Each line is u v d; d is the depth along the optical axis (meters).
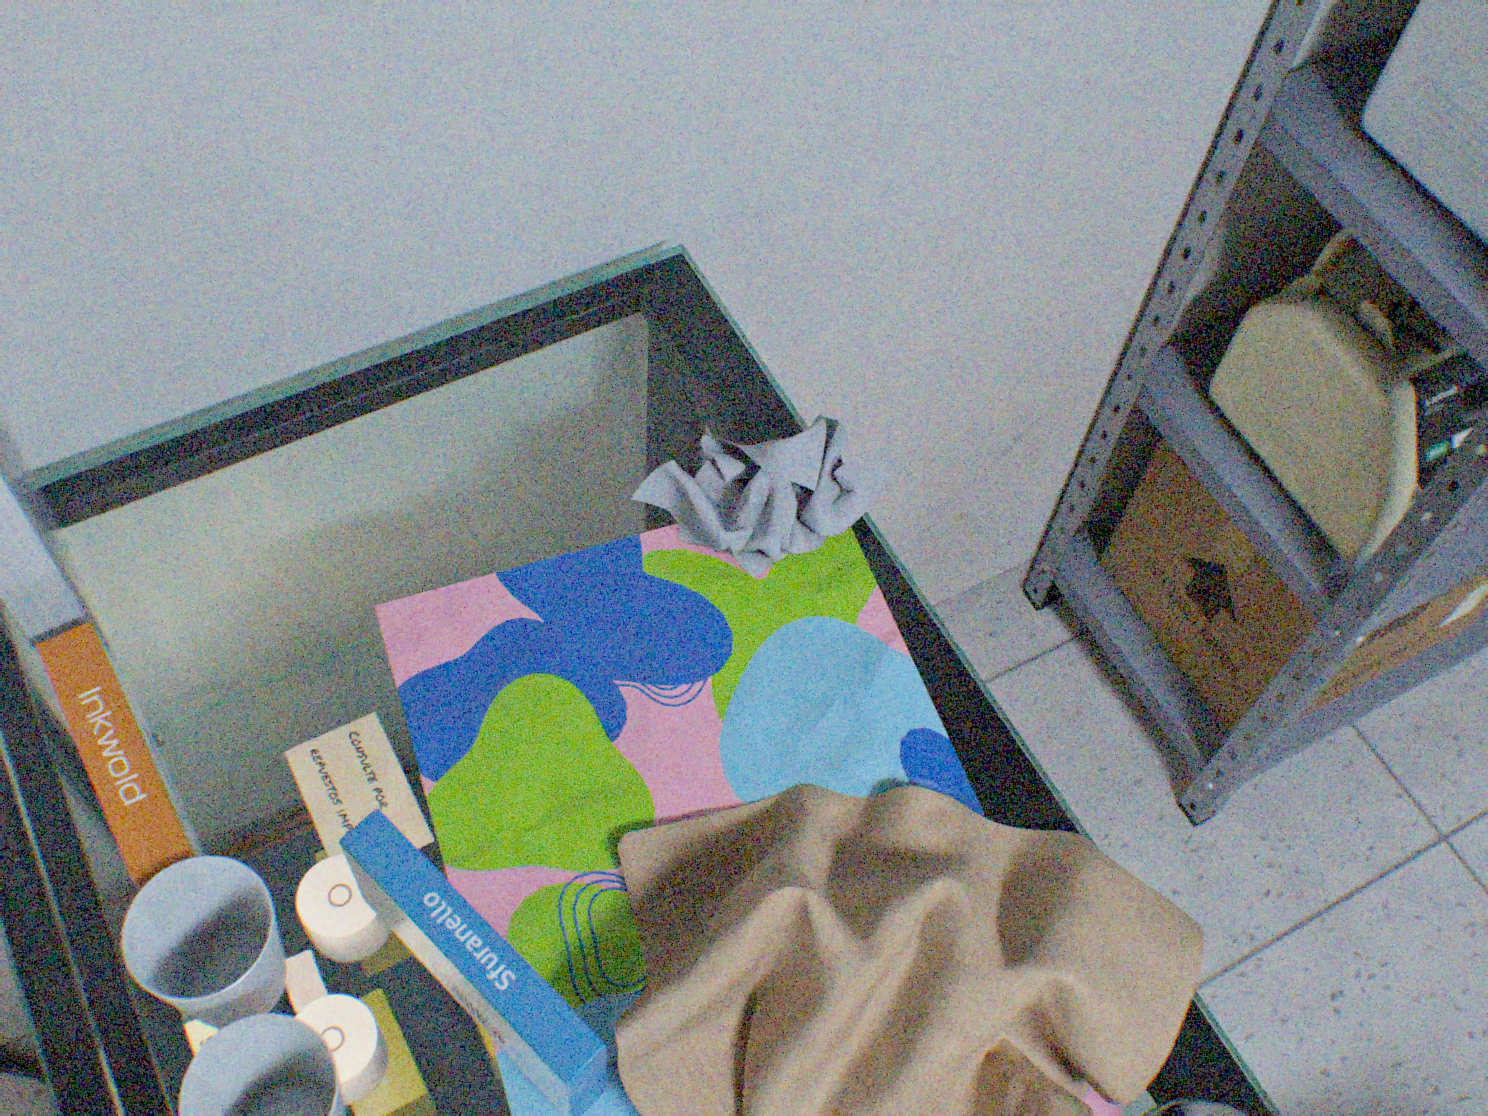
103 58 0.774
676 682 0.895
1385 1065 1.753
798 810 0.838
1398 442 1.411
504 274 1.054
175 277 0.909
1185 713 1.856
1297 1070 1.743
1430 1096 1.737
